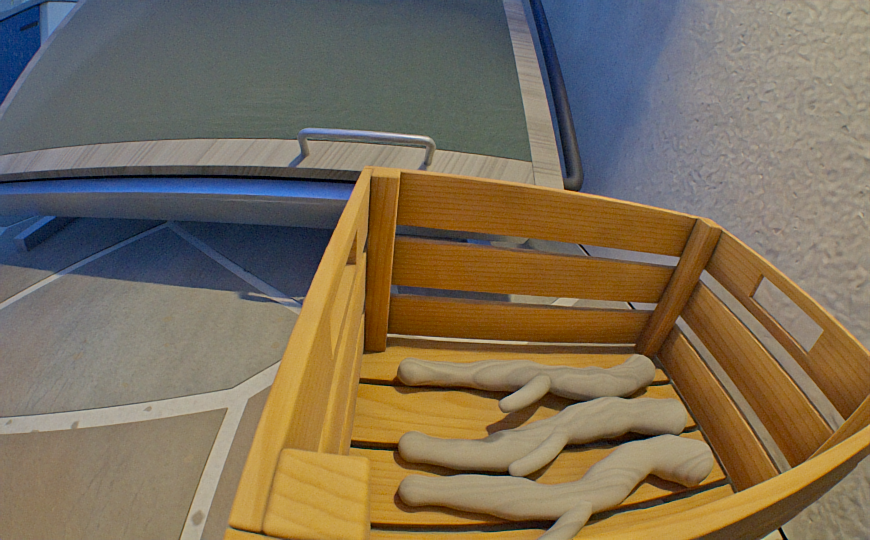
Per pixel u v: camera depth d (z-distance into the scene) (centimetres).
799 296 21.2
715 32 33.4
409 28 47.4
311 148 38.2
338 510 6.9
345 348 21.4
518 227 33.7
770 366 23.4
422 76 44.0
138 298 40.9
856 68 15.3
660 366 40.2
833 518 14.5
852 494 13.6
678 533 6.6
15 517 13.1
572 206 32.6
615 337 42.1
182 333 37.3
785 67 24.0
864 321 16.9
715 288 37.1
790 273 26.1
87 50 40.3
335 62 43.2
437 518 23.3
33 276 39.1
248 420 29.5
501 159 41.1
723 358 29.7
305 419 11.0
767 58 26.2
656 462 25.4
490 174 40.1
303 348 11.5
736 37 30.1
